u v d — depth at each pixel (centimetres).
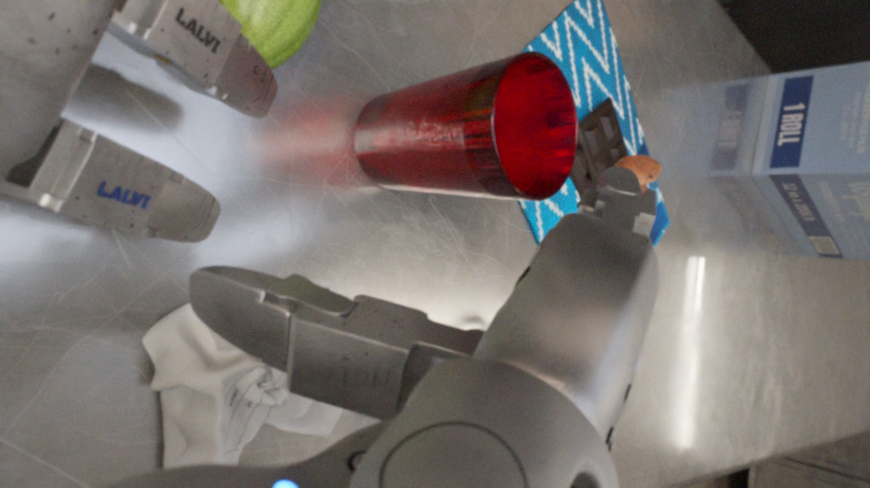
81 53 15.7
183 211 22.6
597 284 16.1
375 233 36.3
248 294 17.8
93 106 25.1
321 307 17.3
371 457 10.9
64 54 15.3
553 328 15.1
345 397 17.2
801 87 85.8
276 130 31.2
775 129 85.9
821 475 308.9
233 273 18.5
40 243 24.0
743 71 81.7
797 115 84.7
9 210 23.2
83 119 24.9
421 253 39.2
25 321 23.7
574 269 16.5
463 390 12.5
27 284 23.7
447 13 40.0
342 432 35.2
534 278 16.5
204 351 27.4
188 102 27.9
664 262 66.3
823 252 105.4
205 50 20.3
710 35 72.8
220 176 29.2
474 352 16.6
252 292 17.8
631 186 24.3
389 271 37.3
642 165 50.7
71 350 24.9
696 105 70.8
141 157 19.4
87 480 25.6
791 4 87.5
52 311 24.4
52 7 14.6
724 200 78.8
